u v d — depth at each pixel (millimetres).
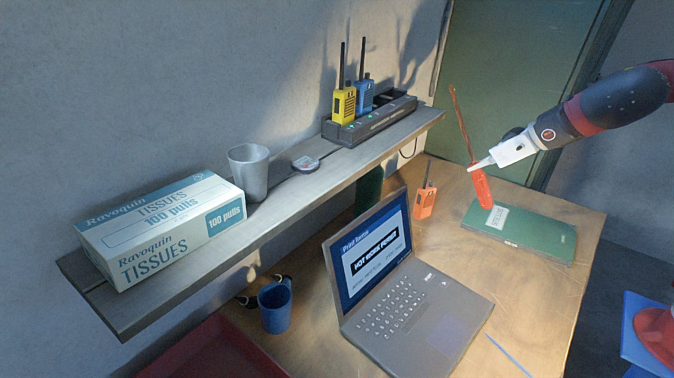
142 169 618
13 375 590
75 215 565
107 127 552
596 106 674
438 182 1414
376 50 1049
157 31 558
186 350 789
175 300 514
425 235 1147
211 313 896
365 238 858
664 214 2075
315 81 885
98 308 490
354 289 854
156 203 579
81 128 527
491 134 1431
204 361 788
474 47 1343
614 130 2049
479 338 852
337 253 792
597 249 2224
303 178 767
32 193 513
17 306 555
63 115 505
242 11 658
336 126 872
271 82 772
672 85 719
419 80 1353
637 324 948
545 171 1681
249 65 712
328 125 888
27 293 557
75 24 481
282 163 819
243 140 769
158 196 595
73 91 504
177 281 527
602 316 1828
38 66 468
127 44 533
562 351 838
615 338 1733
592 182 2214
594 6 1104
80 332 646
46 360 620
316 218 1127
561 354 832
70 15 474
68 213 556
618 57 1920
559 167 2288
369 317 864
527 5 1198
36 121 486
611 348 1690
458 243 1120
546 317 909
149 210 564
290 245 1066
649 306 1009
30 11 447
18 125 475
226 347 813
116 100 548
